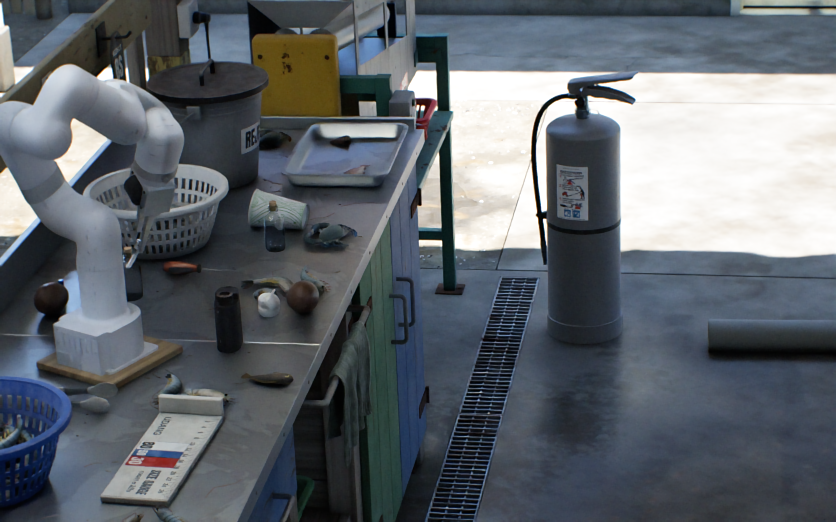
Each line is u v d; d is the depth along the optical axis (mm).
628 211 6536
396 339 4489
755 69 7873
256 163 4424
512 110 7531
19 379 3265
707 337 5629
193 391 3443
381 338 4302
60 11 9078
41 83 3980
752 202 6565
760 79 7755
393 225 4407
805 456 4972
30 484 3153
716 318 5743
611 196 5473
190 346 3648
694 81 7765
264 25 5001
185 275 3955
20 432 3201
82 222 3468
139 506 3114
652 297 5897
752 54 8056
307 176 4352
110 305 3525
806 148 7018
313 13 4811
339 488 4168
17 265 3898
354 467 4144
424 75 7975
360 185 4360
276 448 3303
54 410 3432
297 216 4120
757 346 5488
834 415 5166
